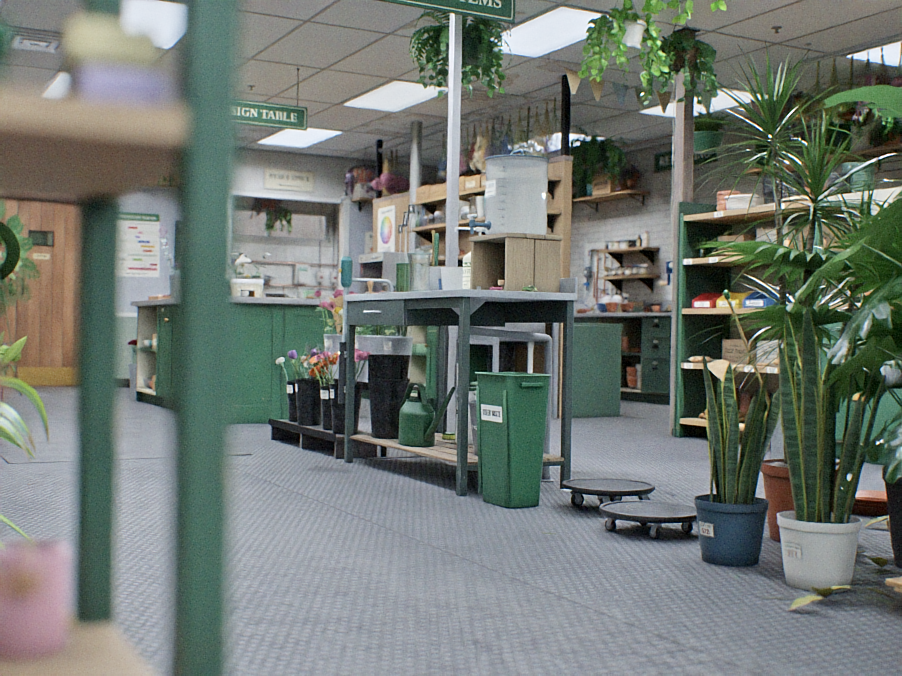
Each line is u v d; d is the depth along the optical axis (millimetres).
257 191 12785
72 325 11904
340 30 7644
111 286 838
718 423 3334
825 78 8801
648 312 11860
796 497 3024
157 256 12248
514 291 4691
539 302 5058
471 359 9251
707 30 7469
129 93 595
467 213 9932
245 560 3226
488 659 2296
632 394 11281
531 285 4855
